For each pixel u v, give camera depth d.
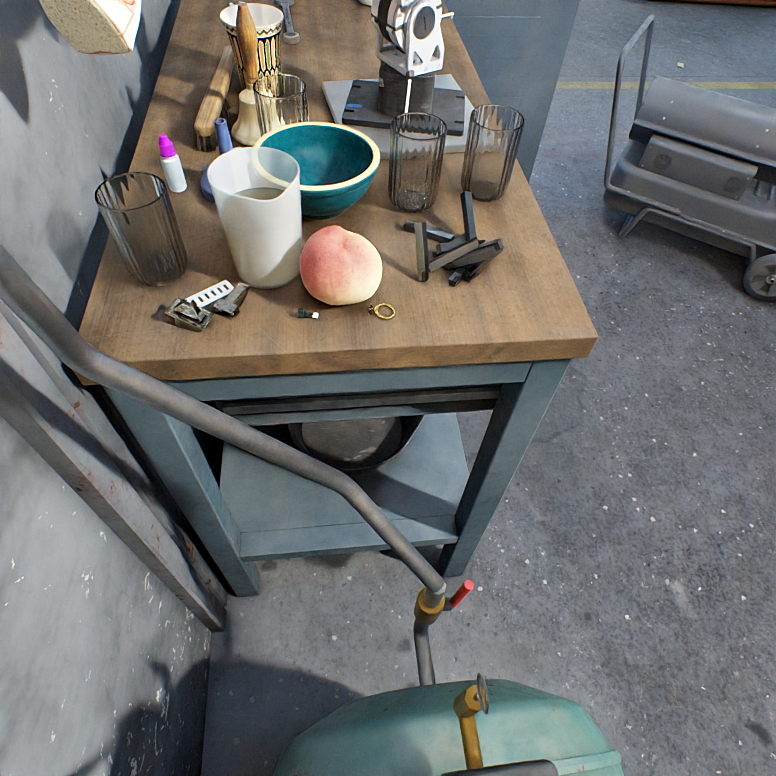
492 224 0.677
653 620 1.210
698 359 1.697
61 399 0.520
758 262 1.798
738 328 1.791
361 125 0.779
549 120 2.580
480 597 1.223
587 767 0.544
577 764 0.536
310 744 0.590
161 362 0.525
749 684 1.140
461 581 1.243
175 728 0.874
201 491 0.770
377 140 0.759
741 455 1.488
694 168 1.774
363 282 0.534
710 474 1.447
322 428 1.174
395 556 1.271
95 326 0.542
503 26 1.576
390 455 1.083
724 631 1.203
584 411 1.552
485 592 1.230
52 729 0.519
